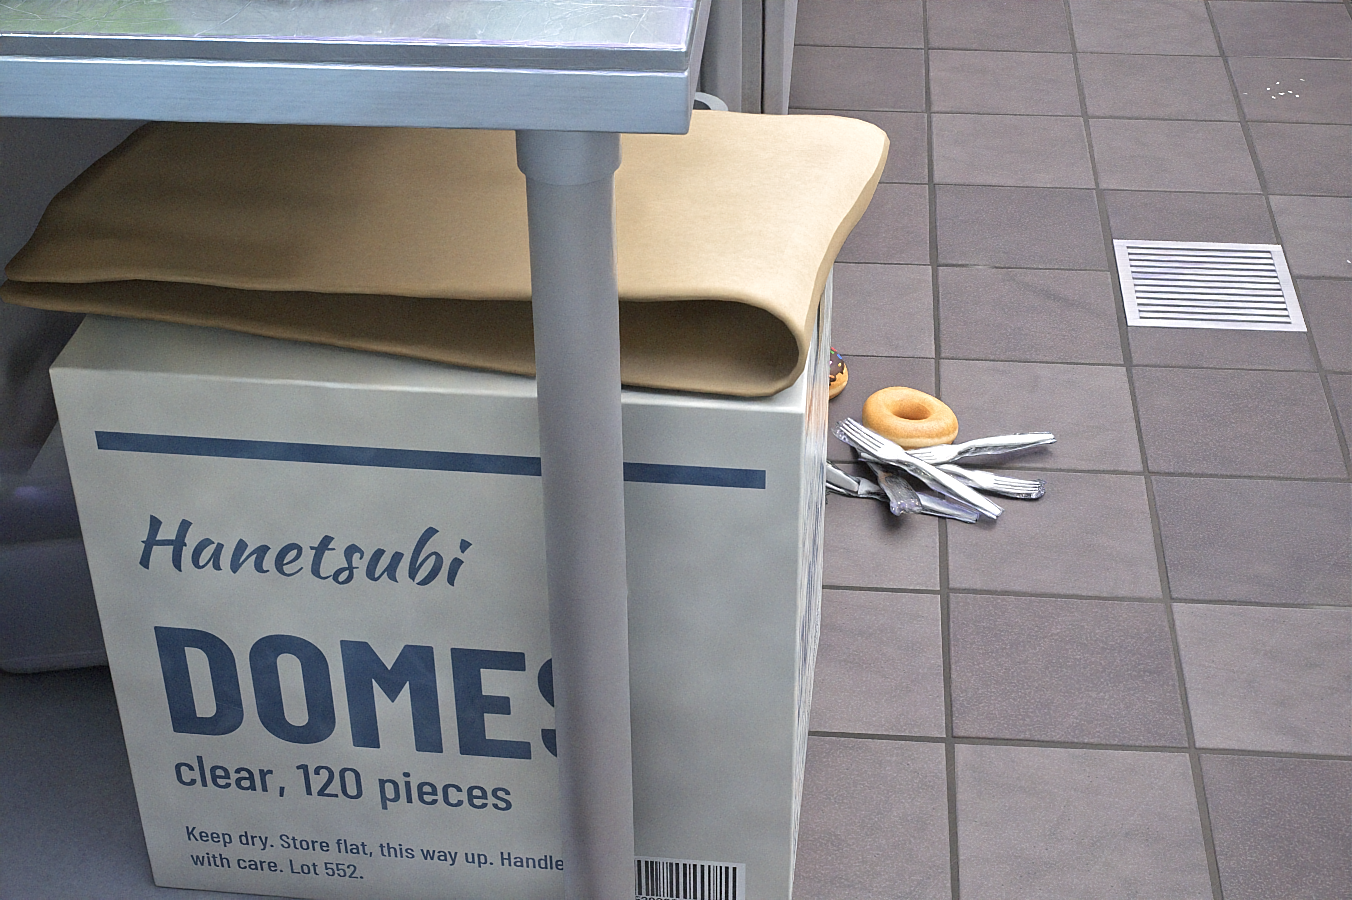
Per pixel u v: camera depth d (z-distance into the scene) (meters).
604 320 1.016
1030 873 1.718
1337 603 1.998
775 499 1.132
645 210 1.164
